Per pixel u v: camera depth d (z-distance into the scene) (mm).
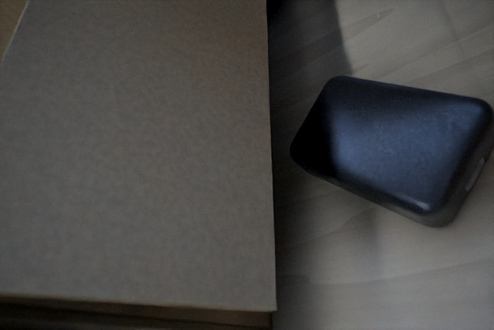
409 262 156
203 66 144
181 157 121
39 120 104
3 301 92
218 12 163
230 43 158
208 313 150
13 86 105
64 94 111
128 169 111
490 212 145
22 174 96
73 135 107
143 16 140
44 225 93
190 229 112
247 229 121
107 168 108
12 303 94
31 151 99
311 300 177
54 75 112
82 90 115
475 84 168
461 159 134
